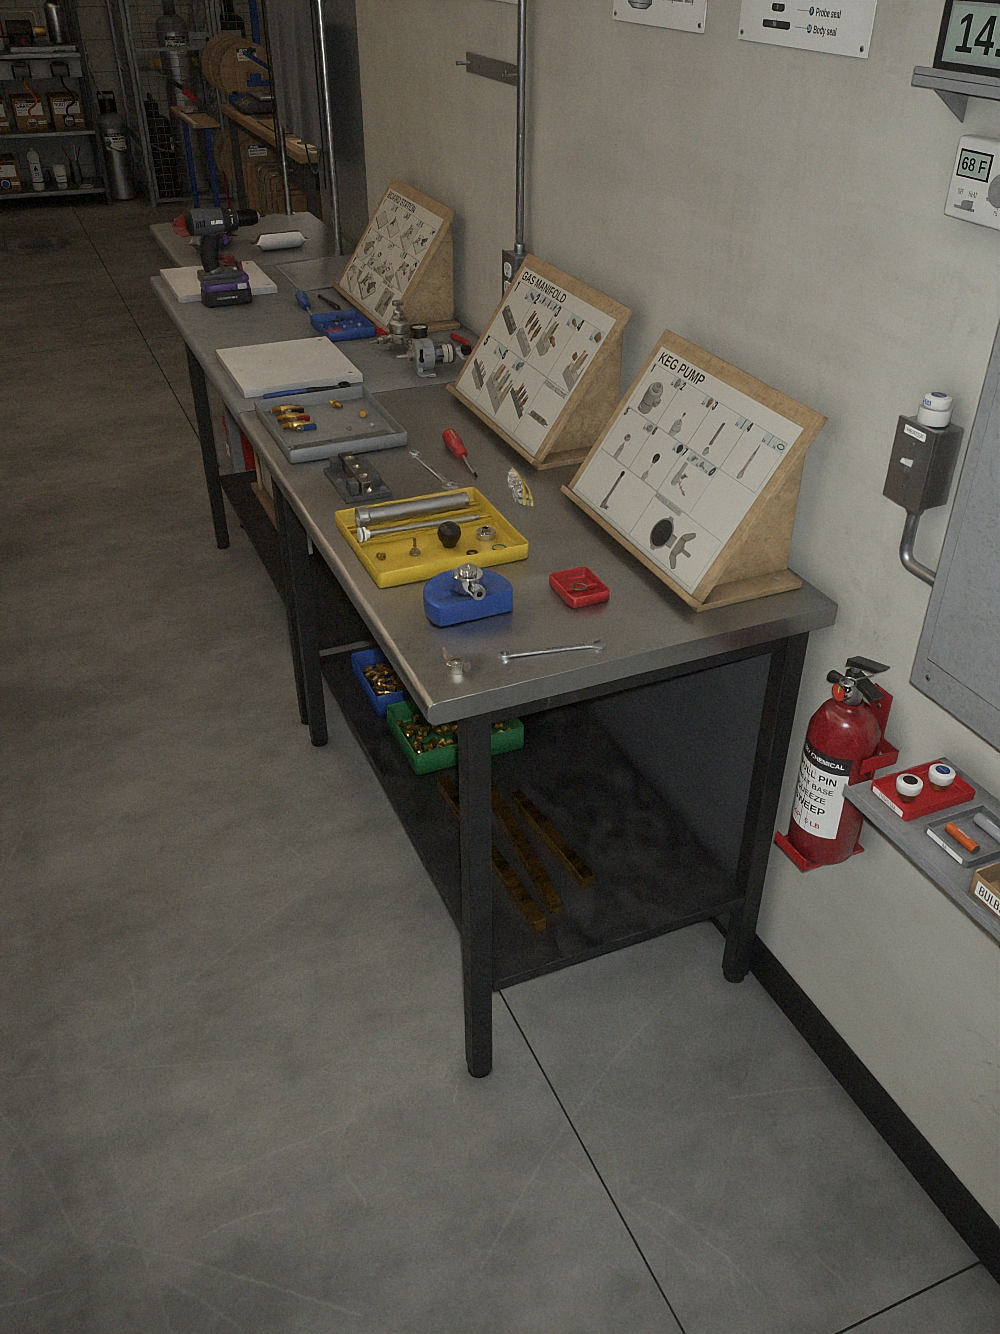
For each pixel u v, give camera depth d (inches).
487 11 97.60
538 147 94.36
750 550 71.18
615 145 83.09
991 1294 70.40
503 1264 71.75
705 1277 71.12
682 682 87.53
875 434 64.13
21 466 174.47
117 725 119.03
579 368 86.16
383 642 67.47
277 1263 71.81
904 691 66.70
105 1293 70.32
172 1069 83.72
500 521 78.67
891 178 58.84
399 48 118.29
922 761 66.61
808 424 66.39
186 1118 80.35
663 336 79.37
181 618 137.10
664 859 88.16
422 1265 71.69
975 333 55.95
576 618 69.12
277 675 126.87
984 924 54.32
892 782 62.60
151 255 281.21
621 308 84.23
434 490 84.45
